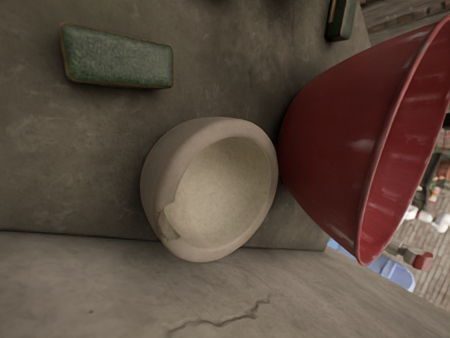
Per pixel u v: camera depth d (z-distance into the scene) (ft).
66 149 0.505
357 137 0.542
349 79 0.624
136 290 0.493
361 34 1.241
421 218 7.839
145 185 0.490
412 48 0.515
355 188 0.552
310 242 1.648
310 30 0.942
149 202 0.466
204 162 0.713
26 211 0.489
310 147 0.689
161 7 0.546
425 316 1.302
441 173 8.327
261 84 0.847
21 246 0.469
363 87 0.566
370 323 0.864
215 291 0.627
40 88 0.446
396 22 4.382
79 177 0.539
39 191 0.494
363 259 0.815
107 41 0.423
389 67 0.531
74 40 0.391
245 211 0.717
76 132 0.508
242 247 1.122
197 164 0.702
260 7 0.739
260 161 0.664
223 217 0.725
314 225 1.600
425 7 3.565
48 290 0.395
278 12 0.797
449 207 12.314
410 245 12.981
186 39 0.611
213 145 0.672
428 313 1.402
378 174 1.193
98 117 0.528
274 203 1.155
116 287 0.475
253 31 0.750
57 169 0.505
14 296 0.355
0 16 0.382
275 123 0.969
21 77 0.424
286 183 0.923
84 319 0.371
